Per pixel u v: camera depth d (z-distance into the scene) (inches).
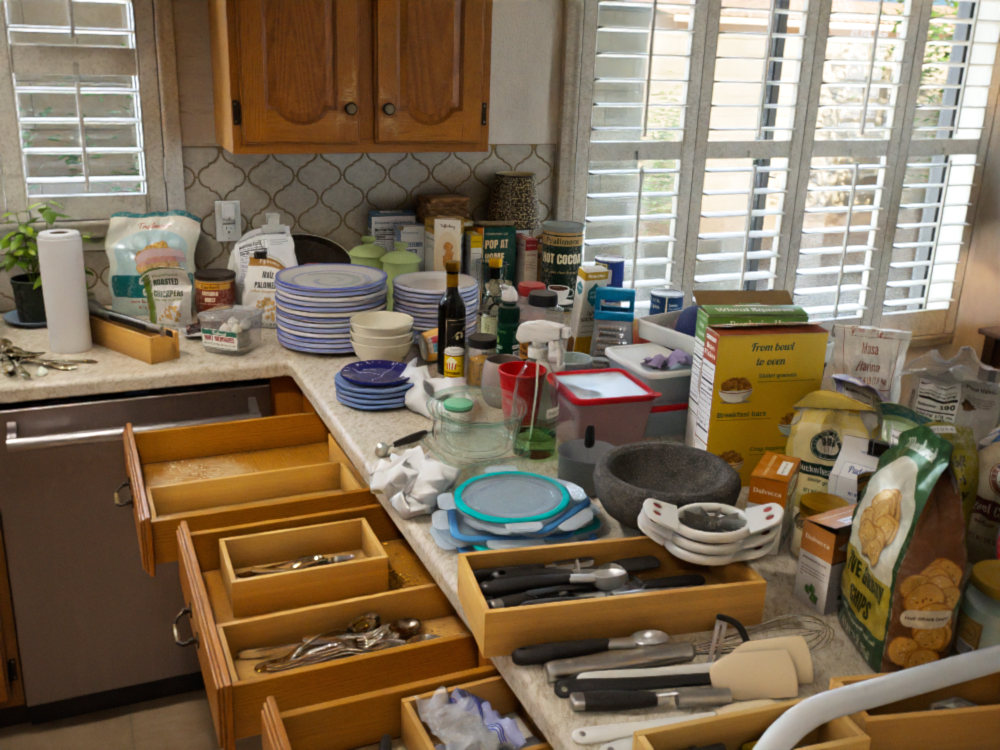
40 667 91.27
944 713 41.03
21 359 87.63
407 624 60.44
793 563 57.85
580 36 118.16
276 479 76.58
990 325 163.69
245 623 56.57
